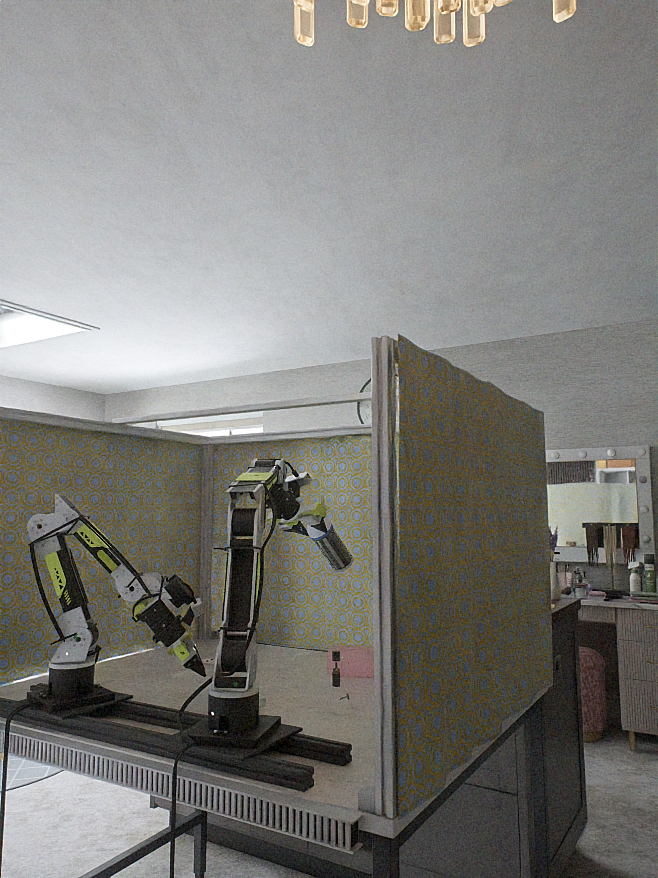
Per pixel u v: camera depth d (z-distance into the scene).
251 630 1.269
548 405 4.372
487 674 1.333
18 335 4.622
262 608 2.316
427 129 2.067
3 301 3.711
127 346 4.738
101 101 1.929
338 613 2.157
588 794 2.978
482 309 3.887
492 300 3.723
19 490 1.841
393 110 1.970
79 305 3.807
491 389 1.457
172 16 1.603
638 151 2.201
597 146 2.169
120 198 2.517
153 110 1.970
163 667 1.947
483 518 1.381
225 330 4.324
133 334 4.421
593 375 4.243
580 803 2.460
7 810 2.834
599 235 2.860
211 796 1.119
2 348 4.709
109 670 1.914
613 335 4.203
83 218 2.687
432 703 1.082
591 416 4.227
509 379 4.523
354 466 2.174
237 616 1.334
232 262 3.153
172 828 1.104
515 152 2.201
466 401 1.321
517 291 3.574
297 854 2.347
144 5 1.569
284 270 3.257
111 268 3.232
